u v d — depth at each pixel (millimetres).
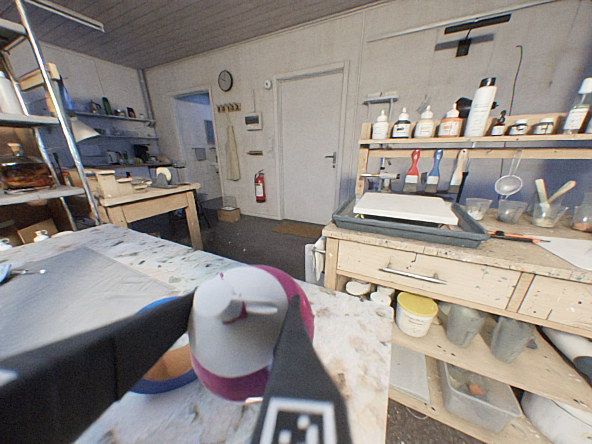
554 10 1601
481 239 548
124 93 3574
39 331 407
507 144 1949
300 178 3102
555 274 485
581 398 575
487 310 592
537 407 733
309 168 2988
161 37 2646
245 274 117
